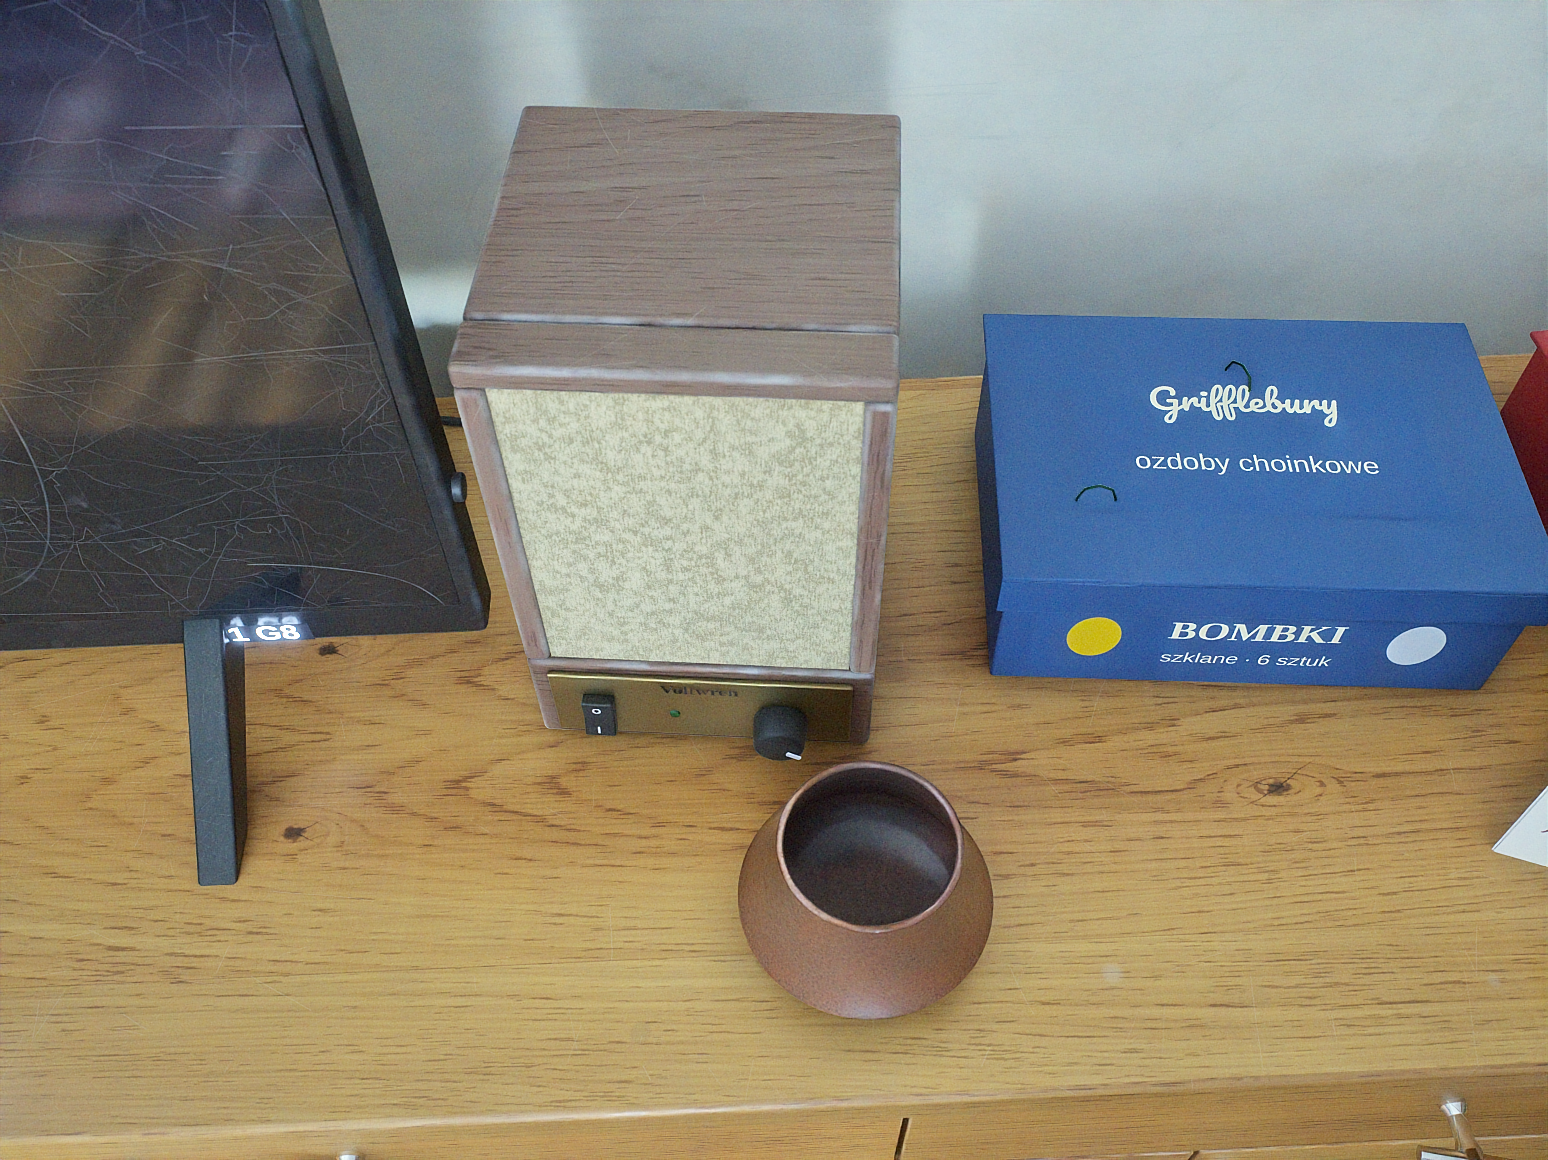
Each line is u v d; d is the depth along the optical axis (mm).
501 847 604
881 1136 624
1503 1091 608
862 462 479
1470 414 642
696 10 679
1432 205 793
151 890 594
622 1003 560
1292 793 614
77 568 557
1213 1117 622
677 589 547
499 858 601
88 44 377
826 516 505
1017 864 595
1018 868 594
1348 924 577
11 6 368
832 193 505
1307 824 605
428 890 592
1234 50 709
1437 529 600
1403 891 585
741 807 614
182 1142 536
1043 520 607
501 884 593
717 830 607
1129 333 679
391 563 563
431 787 623
